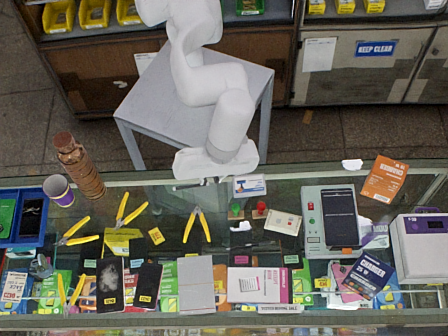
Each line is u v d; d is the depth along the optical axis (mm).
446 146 2246
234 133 800
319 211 1125
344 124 2356
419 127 2303
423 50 1920
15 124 2610
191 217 1181
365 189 1133
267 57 2047
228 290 1099
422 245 1014
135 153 1708
